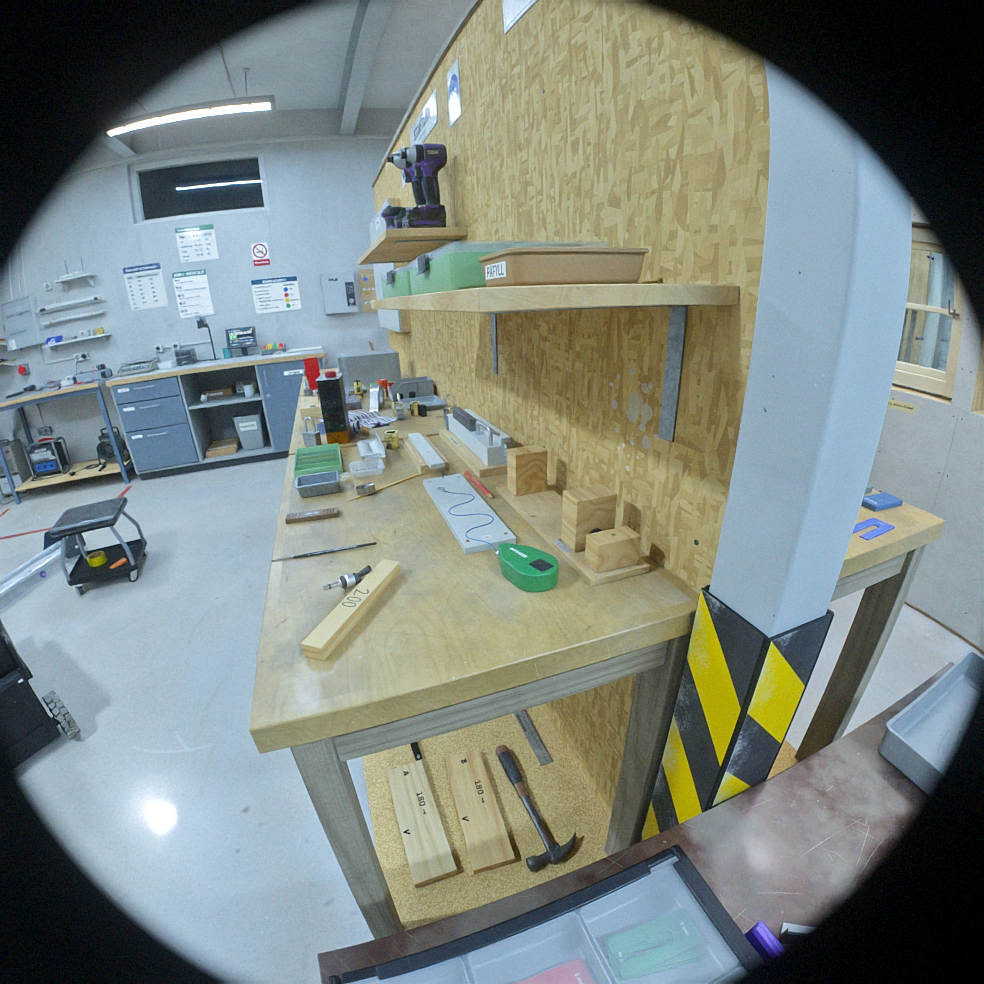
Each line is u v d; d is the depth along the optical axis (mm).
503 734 1268
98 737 1433
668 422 623
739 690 528
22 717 1272
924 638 1652
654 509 692
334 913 982
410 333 2296
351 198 4026
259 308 4149
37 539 2898
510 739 1252
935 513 1679
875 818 535
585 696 1044
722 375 522
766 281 409
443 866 931
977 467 1472
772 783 618
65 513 2270
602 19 544
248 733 1476
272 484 3607
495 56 874
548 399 967
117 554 2497
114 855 1056
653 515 697
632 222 613
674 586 645
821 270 354
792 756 1121
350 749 532
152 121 2589
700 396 563
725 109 423
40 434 3868
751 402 457
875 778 592
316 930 943
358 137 3813
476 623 594
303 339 4385
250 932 925
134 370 3649
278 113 3553
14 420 3764
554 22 649
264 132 3584
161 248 3692
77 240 3414
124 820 1163
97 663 1778
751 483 476
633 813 810
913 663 1543
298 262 4106
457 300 454
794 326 392
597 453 820
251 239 3905
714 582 554
